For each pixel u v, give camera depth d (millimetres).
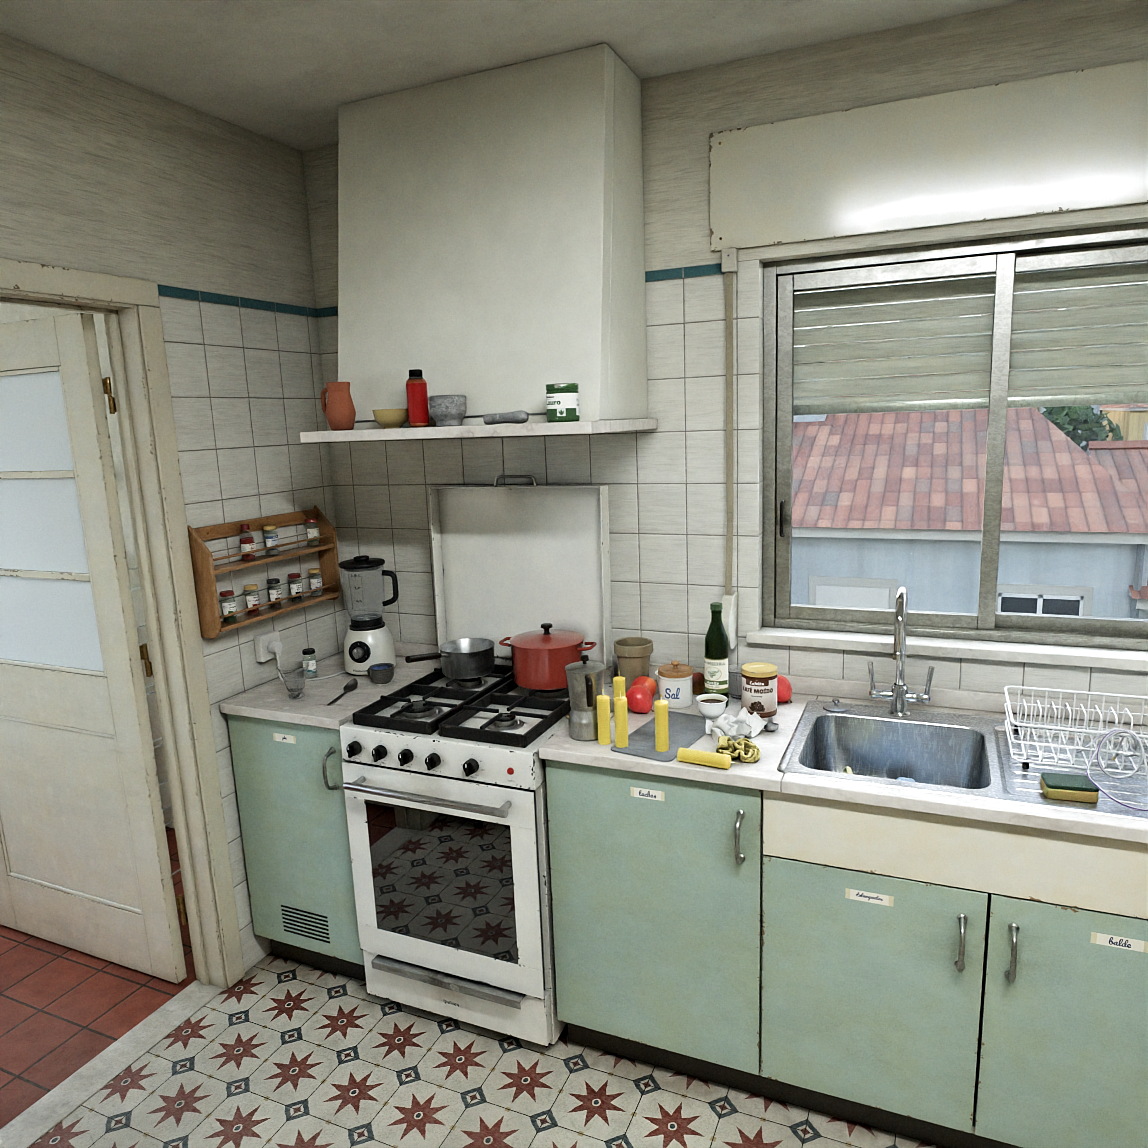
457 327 2217
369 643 2669
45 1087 2186
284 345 2678
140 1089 2170
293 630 2771
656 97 2237
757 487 2326
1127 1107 1668
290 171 2668
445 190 2211
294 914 2546
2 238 1861
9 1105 2129
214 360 2423
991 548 2178
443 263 2224
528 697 2359
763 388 2327
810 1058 1933
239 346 2507
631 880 2037
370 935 2376
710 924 1973
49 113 1945
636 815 1998
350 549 2941
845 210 2090
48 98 1941
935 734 2096
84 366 2225
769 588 2427
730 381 2274
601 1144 1956
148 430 2236
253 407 2569
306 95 2261
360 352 2348
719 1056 2031
